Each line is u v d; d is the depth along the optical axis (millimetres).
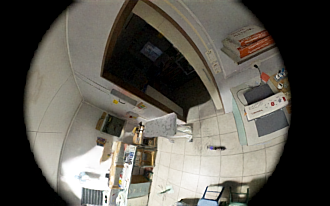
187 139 1571
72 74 740
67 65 541
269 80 225
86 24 241
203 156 1099
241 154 594
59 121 726
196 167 1069
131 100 1164
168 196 991
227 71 495
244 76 447
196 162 1131
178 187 1025
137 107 1441
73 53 452
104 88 1009
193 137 1481
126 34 1770
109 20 275
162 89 3688
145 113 1639
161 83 4118
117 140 1986
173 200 855
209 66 523
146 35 2635
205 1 124
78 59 542
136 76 3303
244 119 418
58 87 530
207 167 920
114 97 1029
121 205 842
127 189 1071
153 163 1932
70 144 1021
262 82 301
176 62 1878
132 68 3312
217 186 573
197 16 229
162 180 1388
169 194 1017
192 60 634
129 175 1309
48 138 394
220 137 1031
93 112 1758
